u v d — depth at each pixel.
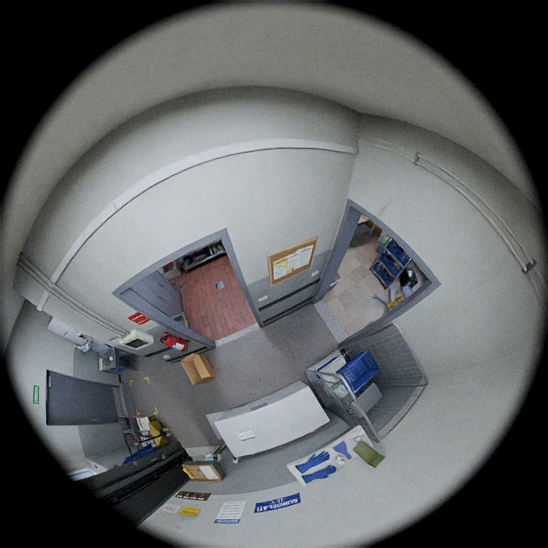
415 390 0.594
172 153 0.365
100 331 0.705
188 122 0.284
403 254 2.116
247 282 1.379
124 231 0.470
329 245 1.568
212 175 0.555
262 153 0.565
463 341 0.291
